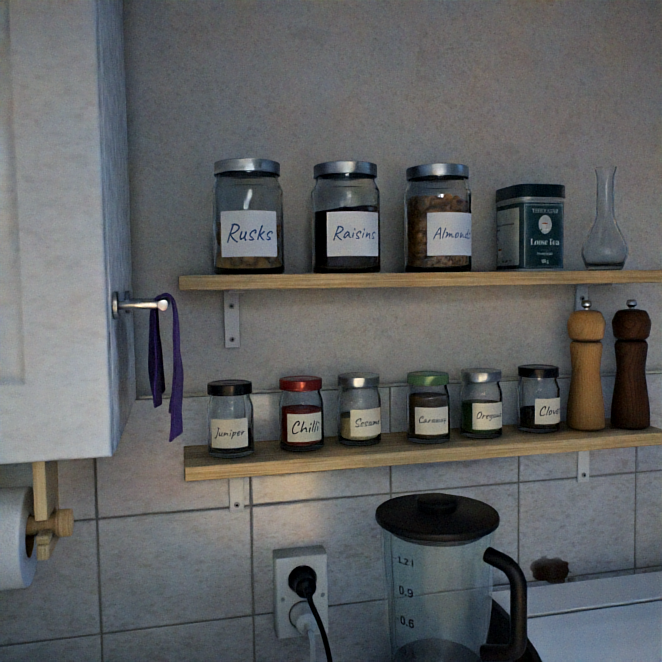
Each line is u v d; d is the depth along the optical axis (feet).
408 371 3.266
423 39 3.185
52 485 2.135
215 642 3.109
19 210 1.820
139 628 3.035
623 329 3.186
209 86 2.983
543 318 3.408
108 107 2.073
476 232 3.301
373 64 3.140
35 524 2.108
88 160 1.851
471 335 3.327
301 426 2.849
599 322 3.140
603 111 3.414
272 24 3.027
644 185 3.491
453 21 3.213
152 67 2.926
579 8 3.352
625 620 2.924
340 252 2.814
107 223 1.937
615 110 3.429
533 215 3.016
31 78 1.808
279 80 3.049
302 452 2.865
